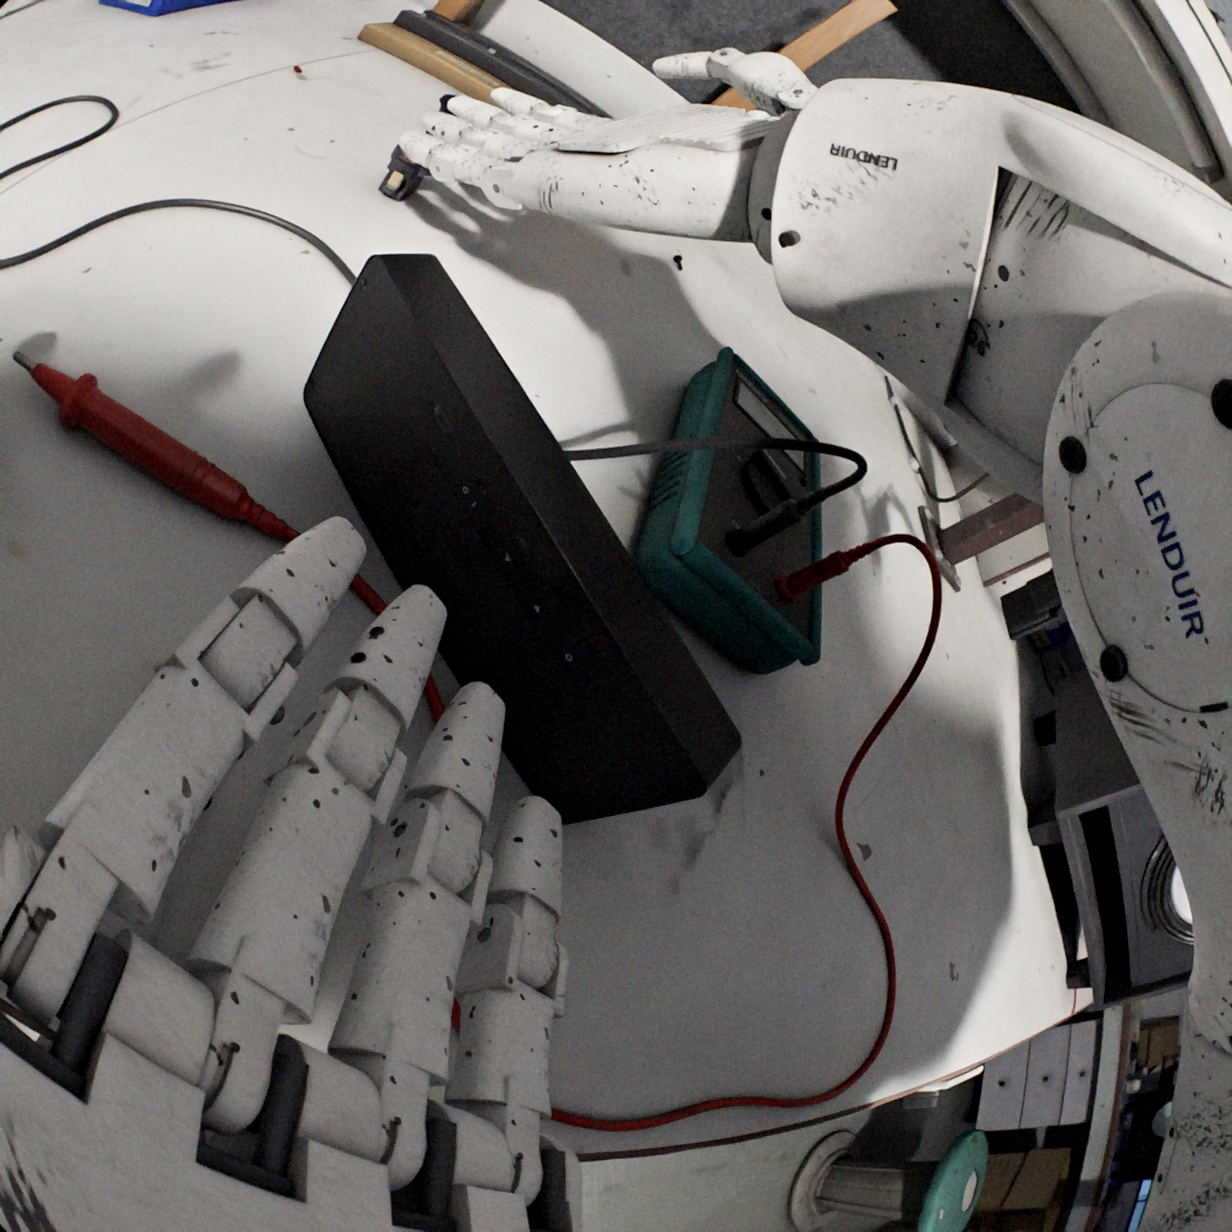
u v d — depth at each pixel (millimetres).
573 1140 134
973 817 427
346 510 173
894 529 522
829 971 240
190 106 162
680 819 217
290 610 72
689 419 294
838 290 128
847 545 422
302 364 177
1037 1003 446
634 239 403
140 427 119
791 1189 1043
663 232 151
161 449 123
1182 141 236
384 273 130
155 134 145
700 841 219
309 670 148
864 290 123
